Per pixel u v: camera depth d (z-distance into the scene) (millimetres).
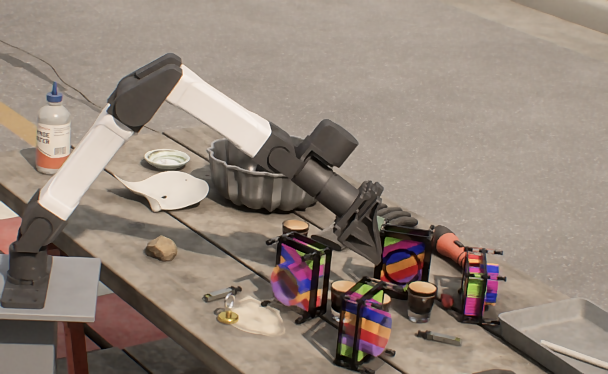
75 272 2528
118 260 2629
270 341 2378
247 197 2865
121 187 2970
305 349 2362
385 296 2439
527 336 2385
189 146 3240
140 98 2333
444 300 2544
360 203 2428
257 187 2850
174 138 3286
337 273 2658
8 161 3055
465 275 2475
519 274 2724
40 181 2963
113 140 2372
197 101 2366
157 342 3413
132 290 2539
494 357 2394
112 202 2889
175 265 2630
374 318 2333
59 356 3607
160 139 3269
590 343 2463
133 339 3726
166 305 2471
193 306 2477
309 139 2436
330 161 2425
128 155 3153
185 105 2365
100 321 3806
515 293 2641
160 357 3345
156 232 2765
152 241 2659
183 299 2499
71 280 2496
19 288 2425
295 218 2893
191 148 3231
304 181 2436
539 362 2379
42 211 2394
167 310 2454
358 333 2283
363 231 2453
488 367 2359
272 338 2389
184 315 2441
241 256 2694
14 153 3103
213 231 2794
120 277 2570
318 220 2891
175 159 3126
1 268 2517
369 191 2433
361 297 2270
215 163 2895
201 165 3133
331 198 2439
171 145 3238
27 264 2426
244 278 2602
